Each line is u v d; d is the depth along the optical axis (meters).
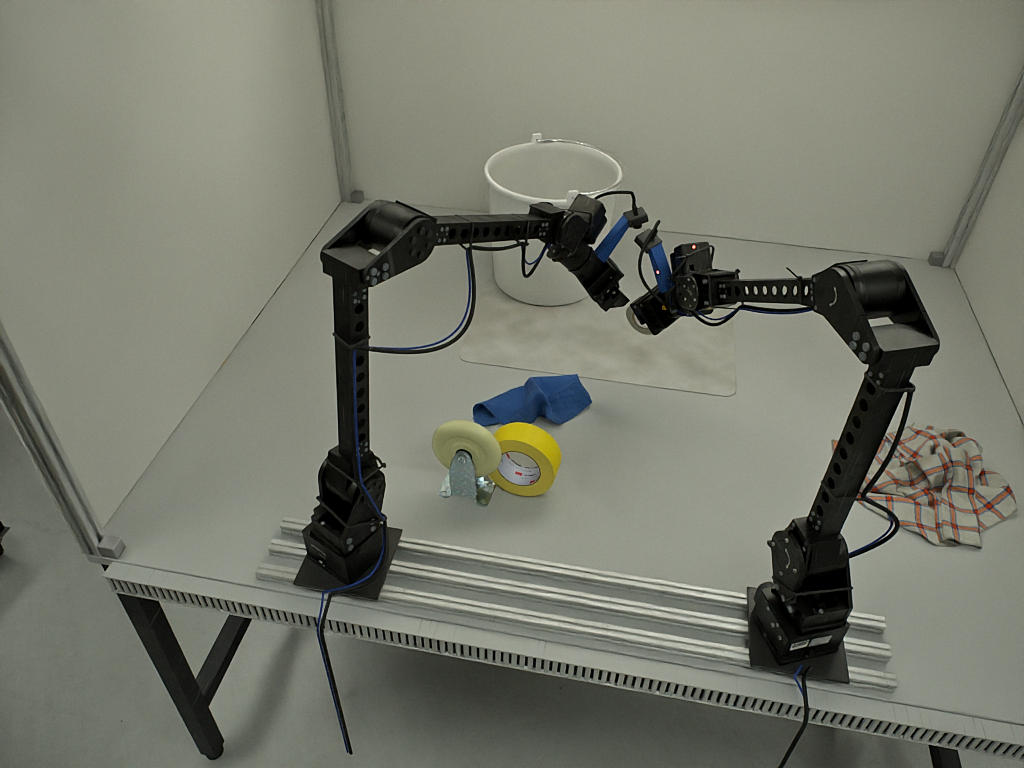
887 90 1.801
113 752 1.827
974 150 1.847
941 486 1.434
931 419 1.582
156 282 1.409
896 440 0.936
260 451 1.495
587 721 1.898
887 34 1.728
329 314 1.831
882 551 1.333
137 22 1.259
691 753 1.842
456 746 1.849
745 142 1.941
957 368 1.706
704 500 1.415
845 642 1.182
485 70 1.952
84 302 1.226
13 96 1.032
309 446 1.506
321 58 1.976
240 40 1.579
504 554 1.295
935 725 1.107
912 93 1.794
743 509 1.400
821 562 1.073
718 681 1.155
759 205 2.038
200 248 1.539
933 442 1.469
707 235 2.120
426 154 2.129
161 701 1.923
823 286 0.932
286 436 1.526
